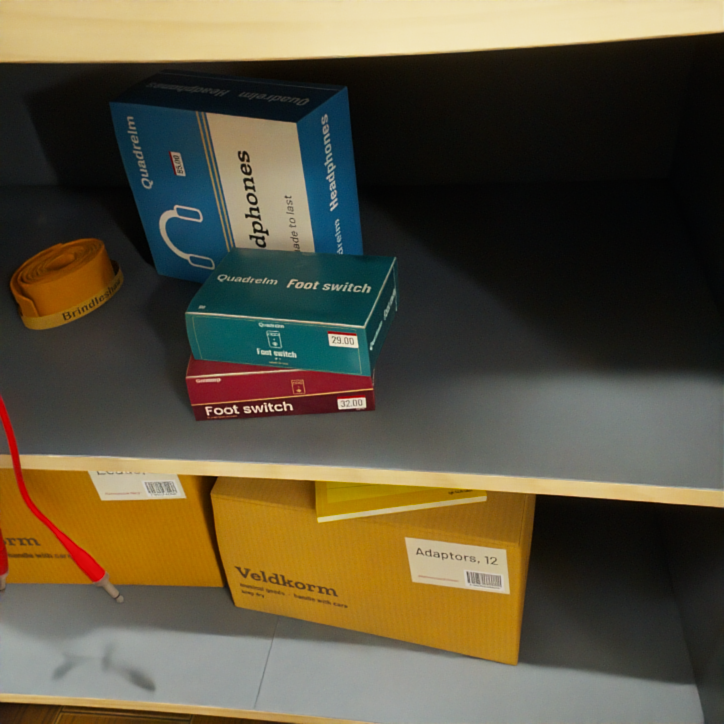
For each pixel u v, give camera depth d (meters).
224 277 0.651
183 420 0.656
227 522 0.813
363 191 0.999
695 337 0.692
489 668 0.825
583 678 0.810
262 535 0.805
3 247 0.944
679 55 0.867
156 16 0.344
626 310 0.734
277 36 0.341
